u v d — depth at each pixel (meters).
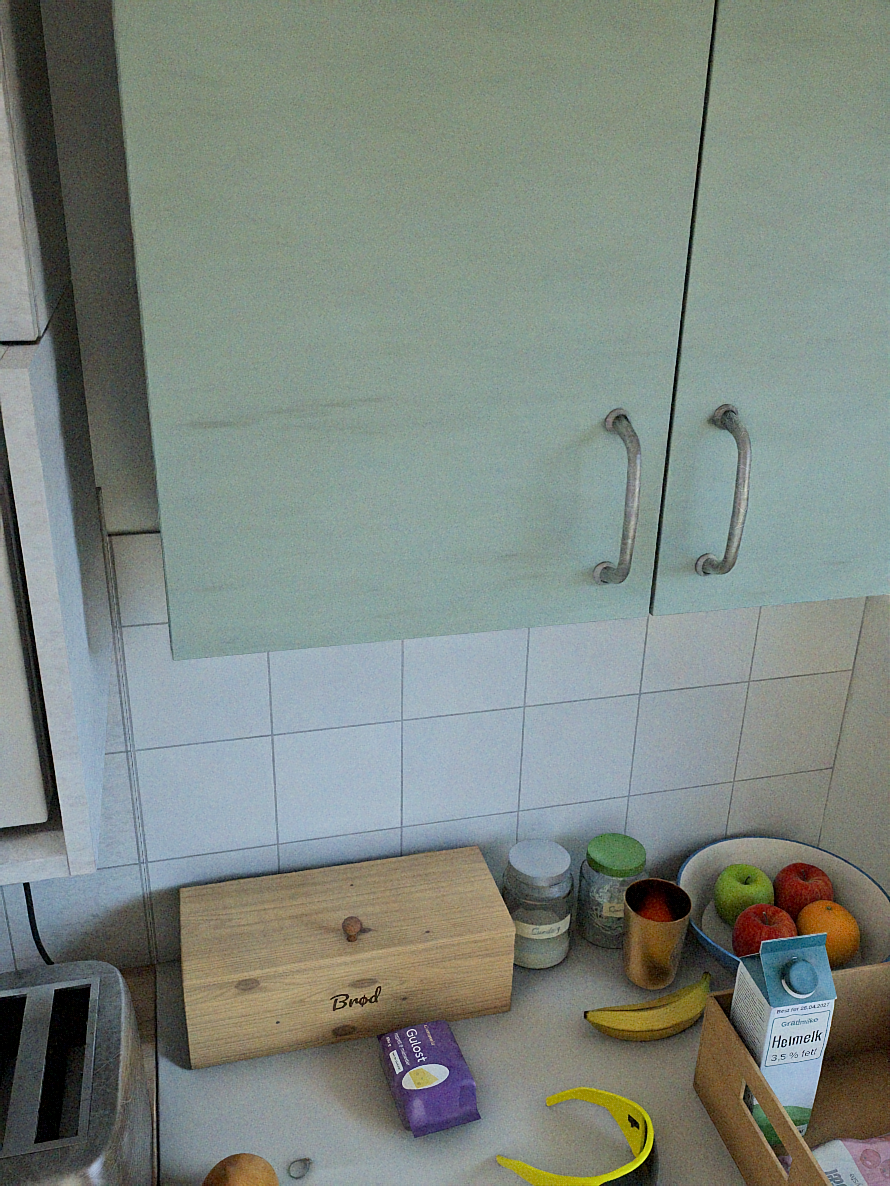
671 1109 1.099
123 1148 0.852
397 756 1.245
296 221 0.706
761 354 0.833
